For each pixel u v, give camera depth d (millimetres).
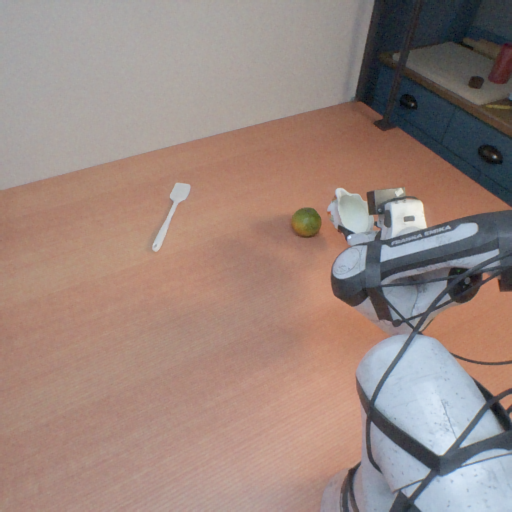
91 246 930
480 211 1039
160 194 1068
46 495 577
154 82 1068
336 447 629
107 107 1054
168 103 1131
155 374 710
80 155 1113
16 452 616
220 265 894
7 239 942
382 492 371
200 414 662
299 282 863
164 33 992
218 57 1105
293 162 1182
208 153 1210
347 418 661
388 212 636
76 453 617
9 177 1059
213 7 1004
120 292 837
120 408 667
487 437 283
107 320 788
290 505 573
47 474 596
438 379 312
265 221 998
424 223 641
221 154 1207
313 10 1141
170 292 839
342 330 780
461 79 1343
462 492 262
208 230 973
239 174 1136
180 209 1026
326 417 662
